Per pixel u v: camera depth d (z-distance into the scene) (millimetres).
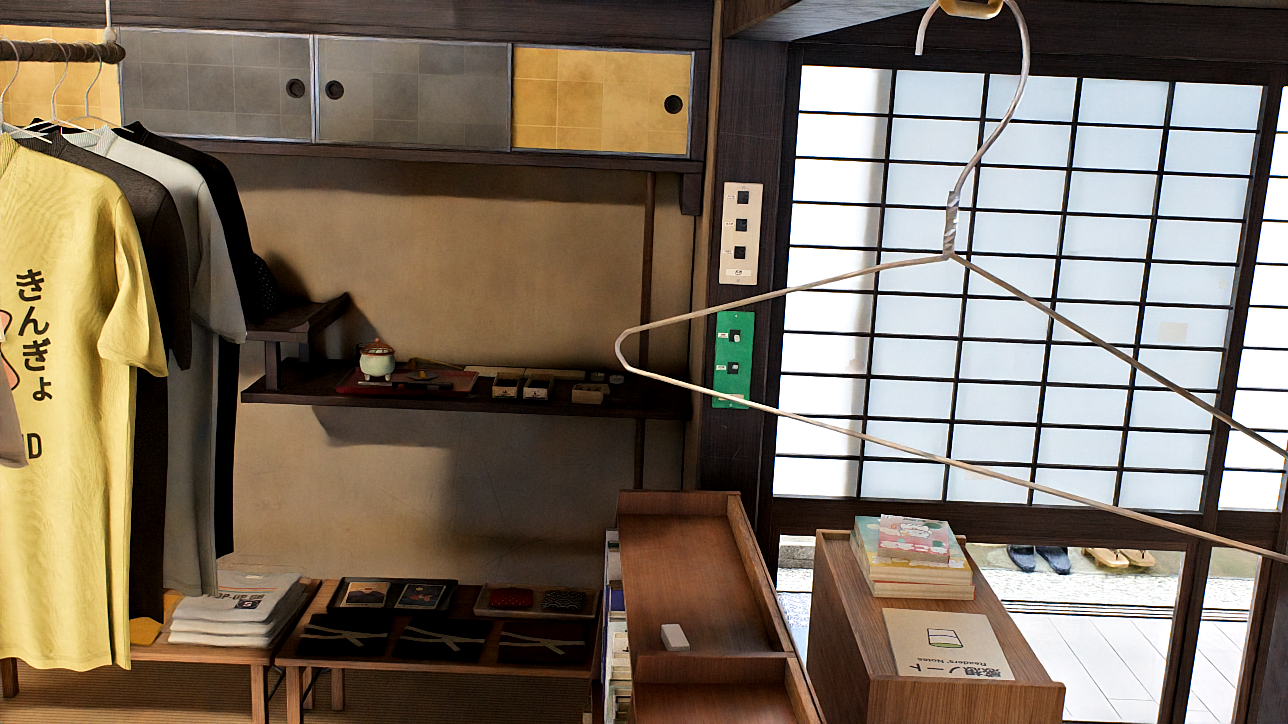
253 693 2816
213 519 1977
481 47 2913
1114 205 2487
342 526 3611
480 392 3204
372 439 3550
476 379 3302
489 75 2927
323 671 3028
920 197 2485
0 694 3263
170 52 2917
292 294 3455
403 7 2895
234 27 2897
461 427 3542
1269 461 2645
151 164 1842
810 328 2546
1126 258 2497
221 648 2815
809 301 2533
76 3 2895
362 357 3236
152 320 1599
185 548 1993
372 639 2869
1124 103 2442
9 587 1681
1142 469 2597
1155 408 2583
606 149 2991
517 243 3421
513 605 3060
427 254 3428
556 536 3617
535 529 3612
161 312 1739
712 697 1724
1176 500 2629
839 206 2489
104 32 2043
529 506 3596
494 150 2966
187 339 1740
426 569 3641
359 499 3592
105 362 1605
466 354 3493
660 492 2425
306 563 3637
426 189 3388
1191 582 2652
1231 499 2664
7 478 1621
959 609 2185
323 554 3631
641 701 1705
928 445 2603
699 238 3137
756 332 2491
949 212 521
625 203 3395
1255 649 2724
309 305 3410
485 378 3350
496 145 2965
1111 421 2590
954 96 2439
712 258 2458
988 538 2630
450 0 2892
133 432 1617
